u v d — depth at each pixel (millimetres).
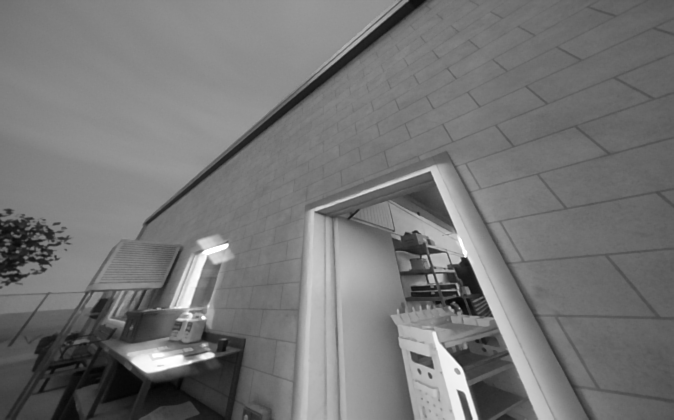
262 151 3071
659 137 650
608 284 584
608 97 776
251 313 1520
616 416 491
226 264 2134
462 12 1567
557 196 739
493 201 860
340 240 1605
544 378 575
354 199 1417
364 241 1862
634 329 528
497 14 1329
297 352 1114
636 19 833
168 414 1299
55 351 2166
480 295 4376
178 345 1609
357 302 1440
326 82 2702
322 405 1003
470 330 1345
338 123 1998
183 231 3862
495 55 1192
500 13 1316
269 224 1950
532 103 940
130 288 2746
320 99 2566
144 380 1038
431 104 1335
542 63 995
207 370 1541
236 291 1782
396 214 4560
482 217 858
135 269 2861
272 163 2603
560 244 680
